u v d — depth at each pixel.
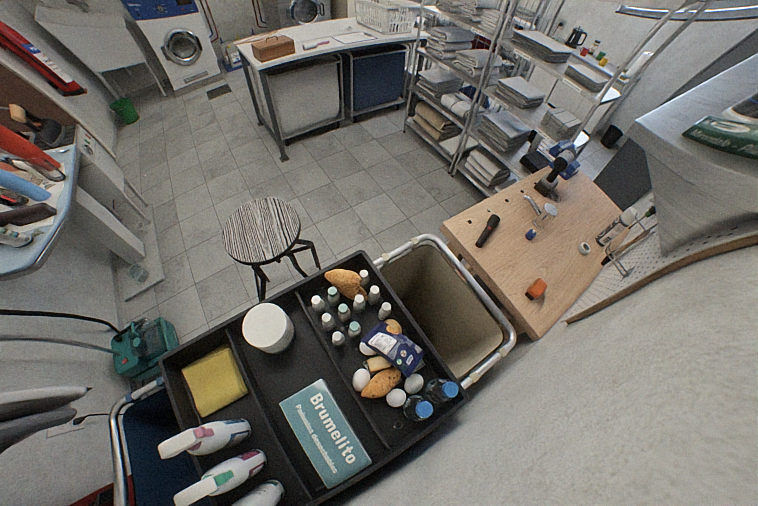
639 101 2.502
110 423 0.554
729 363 0.184
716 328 0.219
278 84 1.897
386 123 2.726
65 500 0.812
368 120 2.736
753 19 1.925
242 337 0.695
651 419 0.185
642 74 2.370
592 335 0.488
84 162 1.272
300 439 0.536
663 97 2.321
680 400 0.182
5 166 1.002
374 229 2.049
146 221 1.903
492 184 2.123
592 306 0.592
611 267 0.751
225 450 0.552
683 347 0.226
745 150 0.289
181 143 2.483
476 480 0.313
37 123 1.153
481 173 2.089
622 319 0.422
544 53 1.183
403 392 0.613
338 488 0.480
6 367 0.839
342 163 2.382
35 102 1.618
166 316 1.616
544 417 0.350
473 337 0.971
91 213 1.259
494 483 0.277
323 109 2.327
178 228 1.961
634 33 2.288
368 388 0.605
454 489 0.325
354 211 2.123
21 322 0.927
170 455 0.342
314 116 2.336
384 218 2.105
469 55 1.586
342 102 2.355
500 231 1.013
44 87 1.786
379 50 2.552
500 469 0.300
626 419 0.207
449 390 0.526
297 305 0.750
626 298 0.489
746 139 0.286
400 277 1.064
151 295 1.676
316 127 2.426
